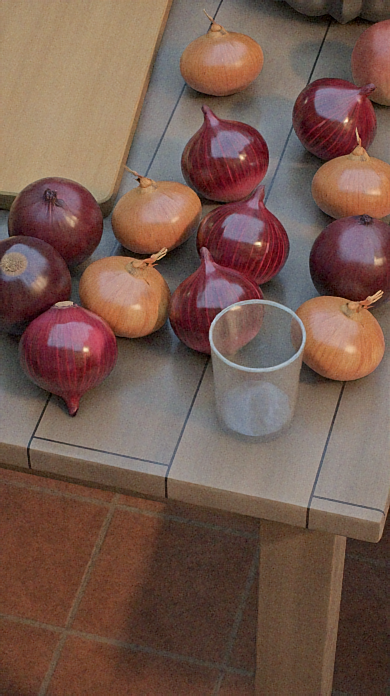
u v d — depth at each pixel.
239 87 1.663
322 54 1.735
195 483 1.380
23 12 1.752
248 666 2.137
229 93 1.674
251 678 2.126
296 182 1.611
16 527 2.281
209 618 2.184
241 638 2.164
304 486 1.376
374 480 1.379
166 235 1.502
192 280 1.435
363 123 1.586
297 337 1.417
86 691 2.116
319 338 1.404
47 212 1.479
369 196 1.521
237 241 1.466
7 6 1.759
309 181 1.611
